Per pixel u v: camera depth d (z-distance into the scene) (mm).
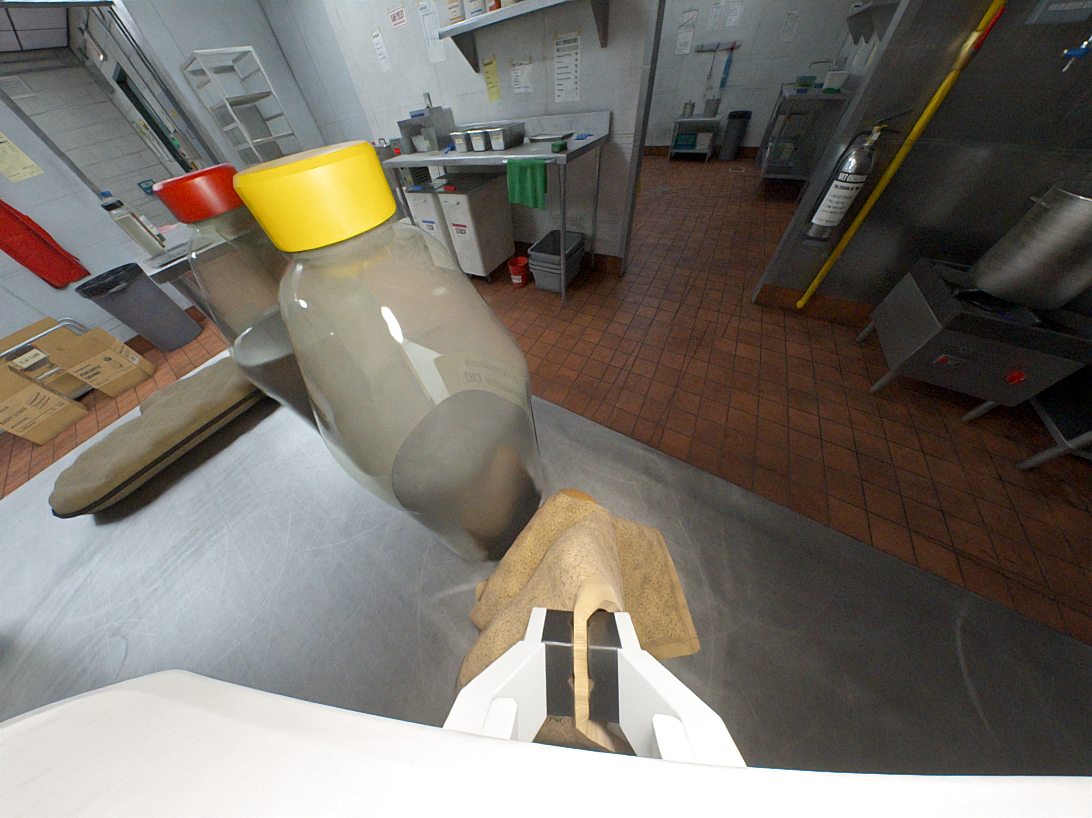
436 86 2153
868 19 2458
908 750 138
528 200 1624
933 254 1317
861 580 188
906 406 1304
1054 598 792
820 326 1736
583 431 295
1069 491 974
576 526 135
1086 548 856
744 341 1716
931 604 174
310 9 2245
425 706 173
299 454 316
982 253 1216
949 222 1221
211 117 2451
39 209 1834
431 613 205
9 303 1836
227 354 482
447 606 207
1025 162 998
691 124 4835
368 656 192
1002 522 946
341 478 289
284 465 308
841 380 1447
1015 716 137
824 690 157
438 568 225
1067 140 911
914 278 1280
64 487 275
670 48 4354
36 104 3296
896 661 160
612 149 1820
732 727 153
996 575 854
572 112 1800
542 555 176
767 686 162
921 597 177
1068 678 142
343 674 187
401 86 2305
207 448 338
